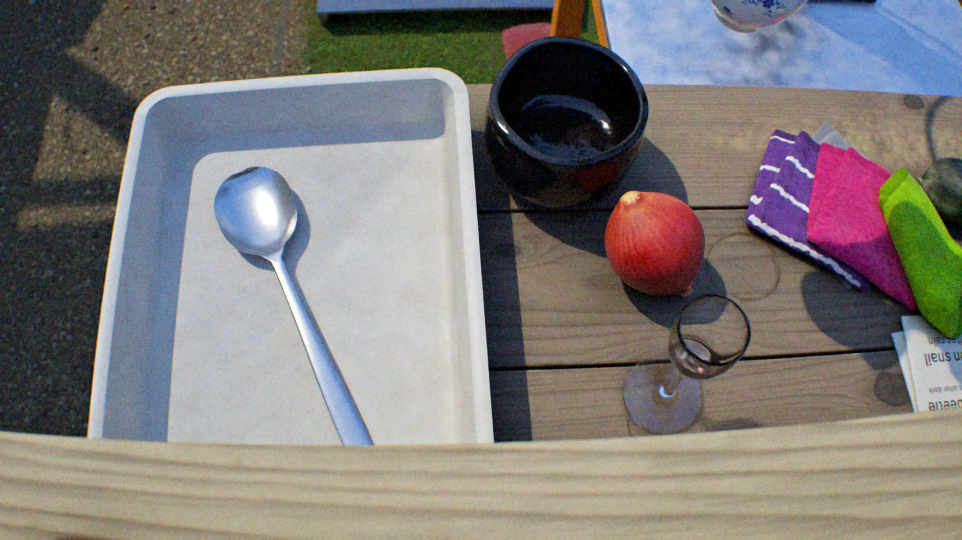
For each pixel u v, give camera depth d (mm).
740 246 601
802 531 226
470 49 1669
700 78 730
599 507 231
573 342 563
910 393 542
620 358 558
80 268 1415
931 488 231
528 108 637
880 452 238
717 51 746
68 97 1606
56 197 1487
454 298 568
